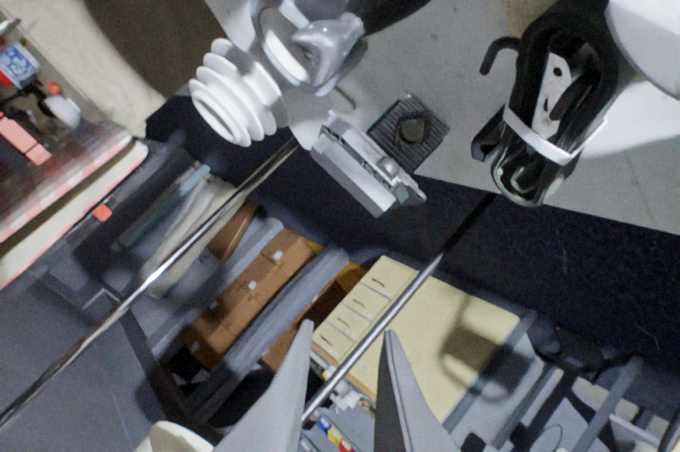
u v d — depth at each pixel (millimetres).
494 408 2517
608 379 2421
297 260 5186
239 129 539
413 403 98
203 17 2372
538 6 282
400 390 101
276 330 4051
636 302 1766
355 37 310
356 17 308
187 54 2374
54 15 2015
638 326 1874
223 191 5506
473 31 333
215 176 6253
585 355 2357
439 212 2378
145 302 5824
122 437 3510
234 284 5189
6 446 2354
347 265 4668
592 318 2082
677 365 1884
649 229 1445
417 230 2753
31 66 2534
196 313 5104
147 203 6281
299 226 4894
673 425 692
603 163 338
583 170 357
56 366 885
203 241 5564
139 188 6240
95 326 912
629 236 1530
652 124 288
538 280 2174
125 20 2175
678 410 700
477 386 2274
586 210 388
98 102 2199
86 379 3892
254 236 5472
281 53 481
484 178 459
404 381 104
